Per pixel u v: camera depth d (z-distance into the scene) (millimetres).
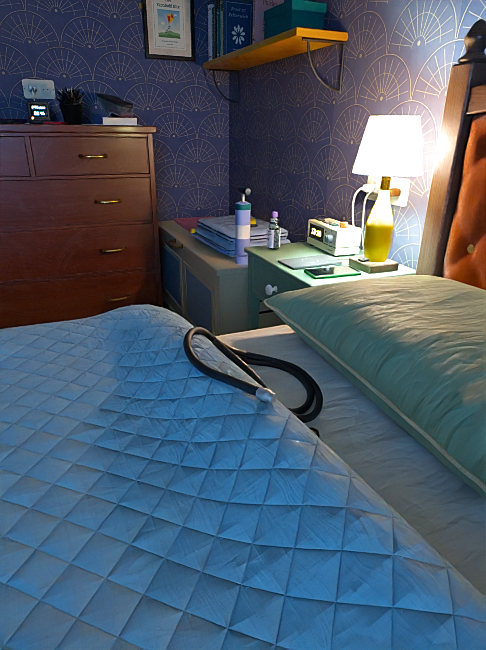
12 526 404
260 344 906
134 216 2045
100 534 395
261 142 2222
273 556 361
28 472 466
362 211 1585
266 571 353
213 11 2098
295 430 460
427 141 1277
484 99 993
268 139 2150
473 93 1015
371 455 594
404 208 1396
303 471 410
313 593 329
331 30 1599
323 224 1489
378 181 1479
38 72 2125
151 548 383
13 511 419
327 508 373
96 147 1881
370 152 1163
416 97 1291
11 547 383
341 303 785
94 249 2030
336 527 358
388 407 617
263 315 1815
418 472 566
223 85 2468
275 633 315
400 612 300
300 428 463
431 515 503
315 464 413
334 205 1734
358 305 761
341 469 406
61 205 1911
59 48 2123
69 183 1891
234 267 1679
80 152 1864
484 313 730
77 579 356
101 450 498
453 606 293
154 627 322
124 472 467
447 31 1167
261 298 1520
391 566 323
